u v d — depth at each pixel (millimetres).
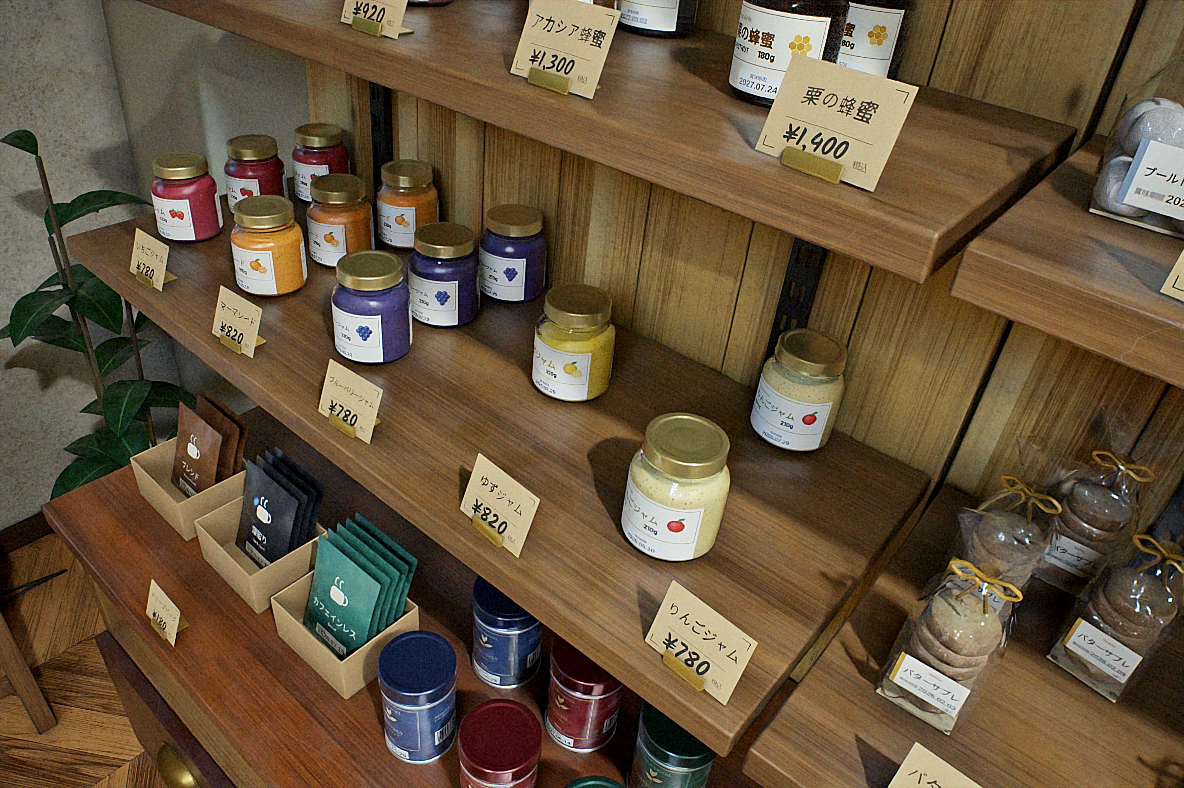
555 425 674
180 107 1327
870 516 615
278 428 1154
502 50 510
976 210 355
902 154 405
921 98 512
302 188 983
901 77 567
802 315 683
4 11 1265
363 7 523
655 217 757
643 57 529
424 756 757
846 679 490
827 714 468
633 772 737
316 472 1086
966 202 355
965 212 345
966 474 654
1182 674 510
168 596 894
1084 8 479
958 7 525
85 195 1176
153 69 1339
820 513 613
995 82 529
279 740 768
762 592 543
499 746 666
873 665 500
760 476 643
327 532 918
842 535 595
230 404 1684
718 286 741
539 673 860
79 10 1351
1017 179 402
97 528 965
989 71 528
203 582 915
